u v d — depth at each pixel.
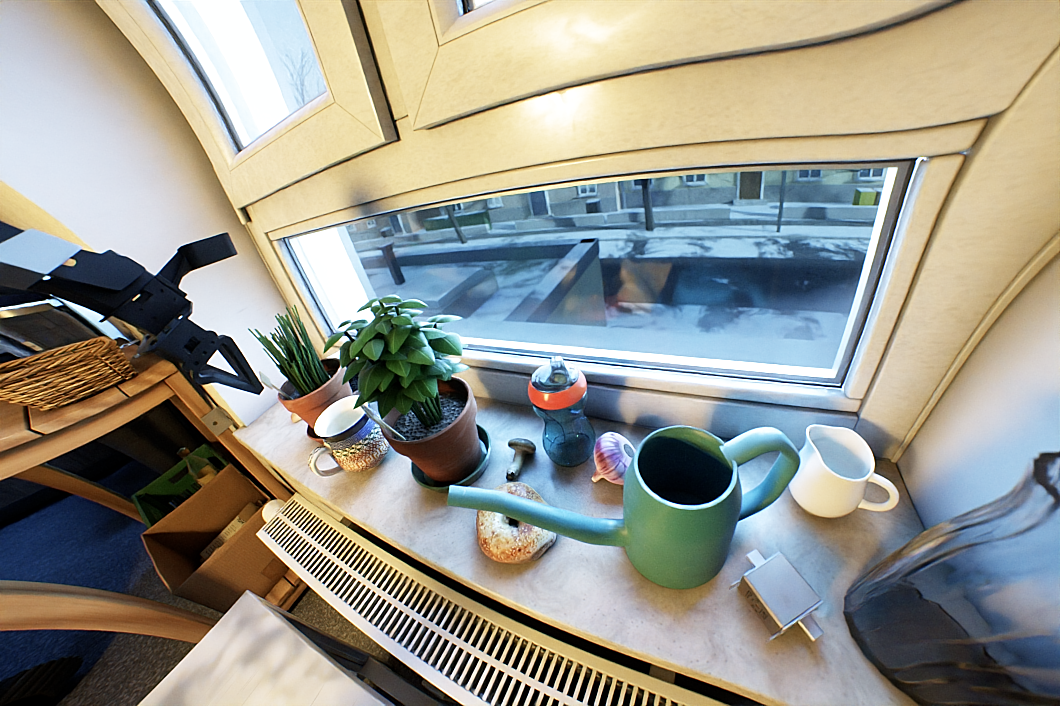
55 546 1.202
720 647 0.231
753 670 0.212
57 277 0.202
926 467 0.270
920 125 0.180
